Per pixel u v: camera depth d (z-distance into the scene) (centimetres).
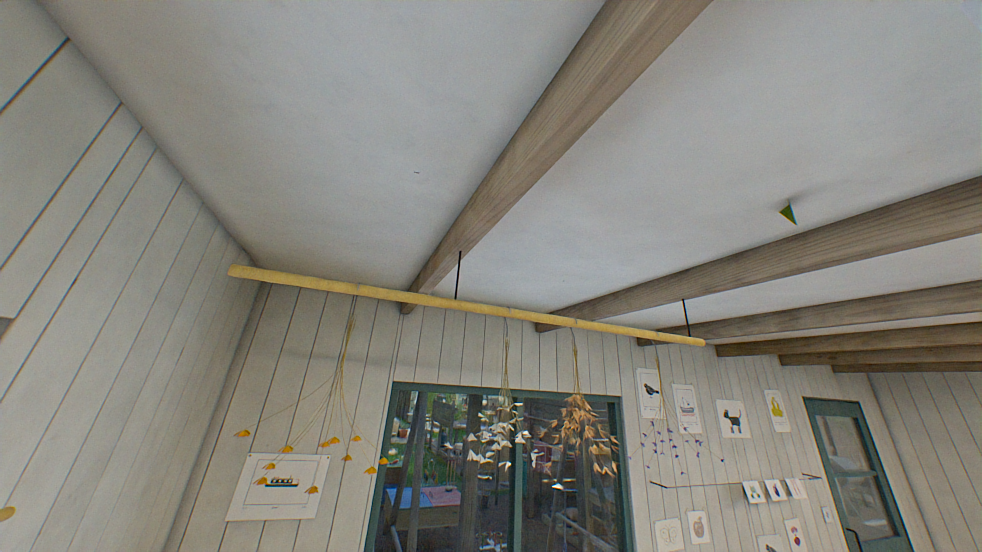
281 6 37.9
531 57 41.8
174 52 44.3
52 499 57.2
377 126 54.9
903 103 44.6
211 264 94.8
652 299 116.2
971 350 186.6
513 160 52.0
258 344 134.6
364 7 37.4
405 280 138.3
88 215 51.9
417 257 111.8
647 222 79.4
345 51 42.6
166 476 96.3
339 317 150.2
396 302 162.9
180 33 41.7
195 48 43.6
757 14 35.5
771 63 40.5
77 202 49.5
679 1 27.1
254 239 105.7
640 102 47.1
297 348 139.5
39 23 39.5
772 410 243.8
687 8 27.6
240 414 124.7
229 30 40.9
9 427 46.9
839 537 225.4
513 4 36.1
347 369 144.1
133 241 62.6
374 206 80.5
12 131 39.3
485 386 165.5
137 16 40.0
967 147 51.1
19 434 48.6
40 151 42.8
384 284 146.2
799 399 261.5
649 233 84.7
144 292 68.9
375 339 153.0
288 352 137.7
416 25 38.9
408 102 49.8
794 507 218.7
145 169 61.6
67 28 42.0
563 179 65.4
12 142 39.5
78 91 46.0
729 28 37.1
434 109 50.7
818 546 214.9
